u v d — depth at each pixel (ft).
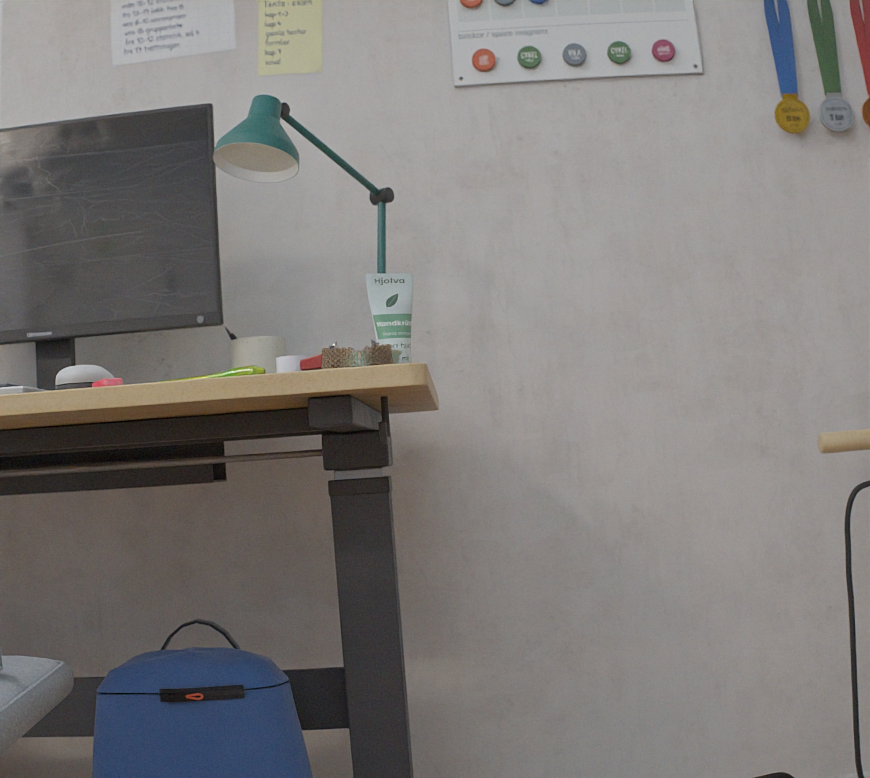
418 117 6.421
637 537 6.295
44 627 6.329
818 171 6.368
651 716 6.248
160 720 4.552
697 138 6.388
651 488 6.305
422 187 6.402
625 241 6.369
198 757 4.524
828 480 6.289
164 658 4.643
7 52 6.487
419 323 6.368
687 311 6.346
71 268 5.743
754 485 6.296
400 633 5.068
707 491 6.299
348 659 5.006
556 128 6.404
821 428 6.303
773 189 6.368
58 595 6.336
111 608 6.328
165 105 6.451
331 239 6.398
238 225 6.411
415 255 6.386
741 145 6.382
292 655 6.299
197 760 4.523
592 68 6.389
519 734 6.257
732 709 6.241
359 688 5.000
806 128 6.381
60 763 6.292
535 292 6.365
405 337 5.059
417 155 6.411
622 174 6.386
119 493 6.356
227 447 6.357
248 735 4.559
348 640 5.010
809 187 6.365
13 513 6.361
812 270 6.343
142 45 6.469
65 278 5.741
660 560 6.287
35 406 3.941
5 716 3.176
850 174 6.364
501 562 6.302
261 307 6.388
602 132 6.399
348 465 4.995
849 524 5.847
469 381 6.349
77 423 4.783
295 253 6.398
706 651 6.259
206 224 5.739
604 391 6.334
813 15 6.328
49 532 6.353
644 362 6.337
